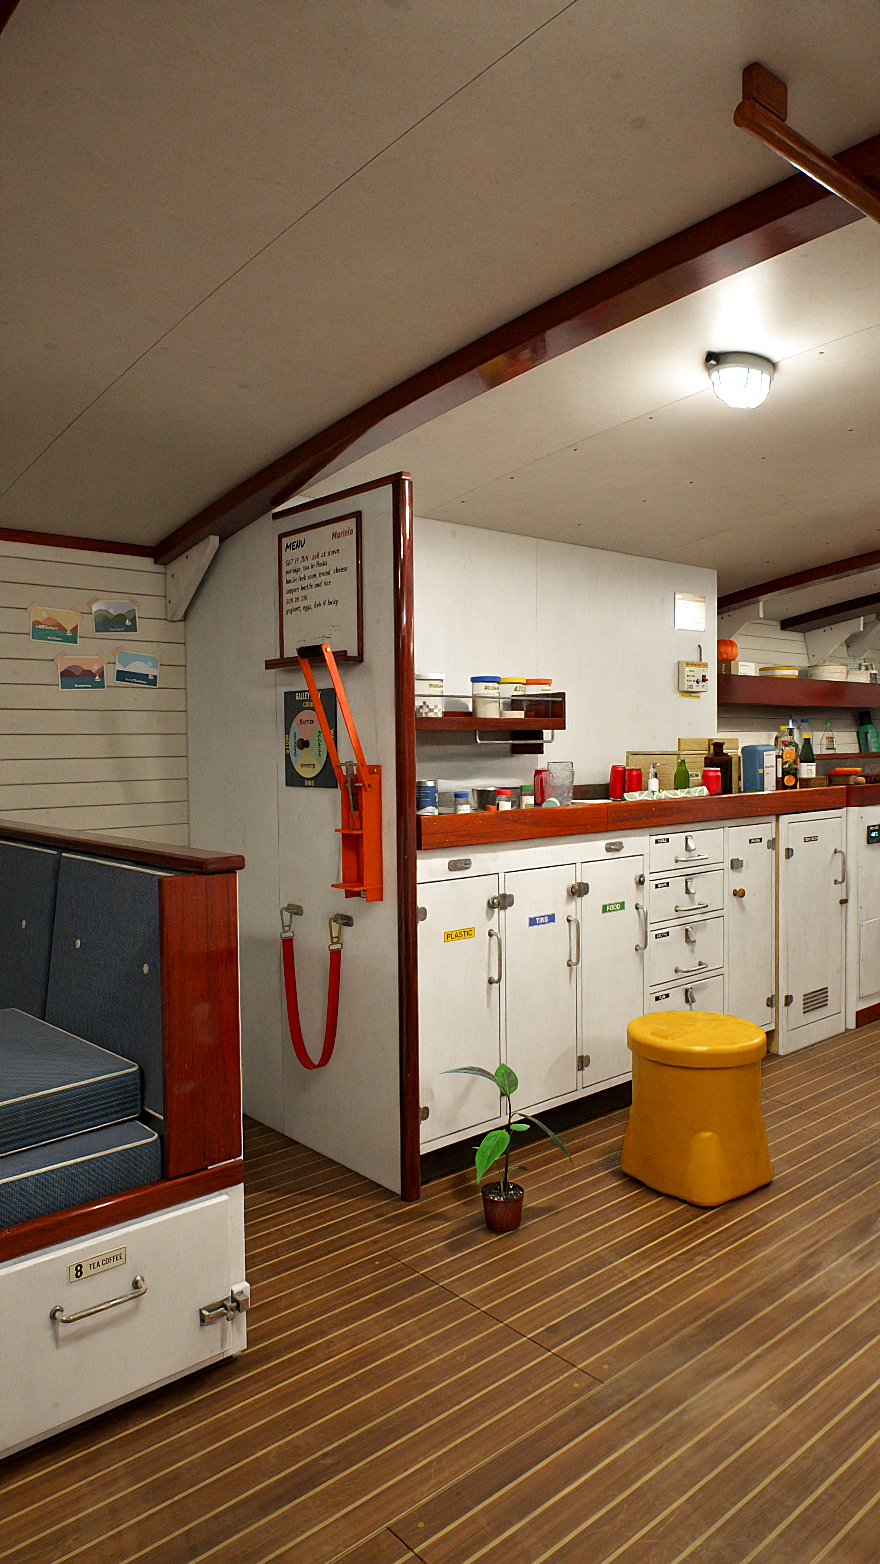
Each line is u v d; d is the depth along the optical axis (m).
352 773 2.611
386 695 2.587
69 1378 1.685
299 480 2.752
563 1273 2.226
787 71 1.353
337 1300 2.127
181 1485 1.601
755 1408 1.771
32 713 3.062
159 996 1.903
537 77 1.352
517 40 1.282
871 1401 1.786
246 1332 2.015
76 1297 1.689
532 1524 1.514
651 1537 1.487
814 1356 1.918
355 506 2.657
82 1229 1.706
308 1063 2.867
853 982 4.061
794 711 5.606
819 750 5.709
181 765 3.386
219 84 1.342
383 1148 2.665
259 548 3.017
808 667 5.615
